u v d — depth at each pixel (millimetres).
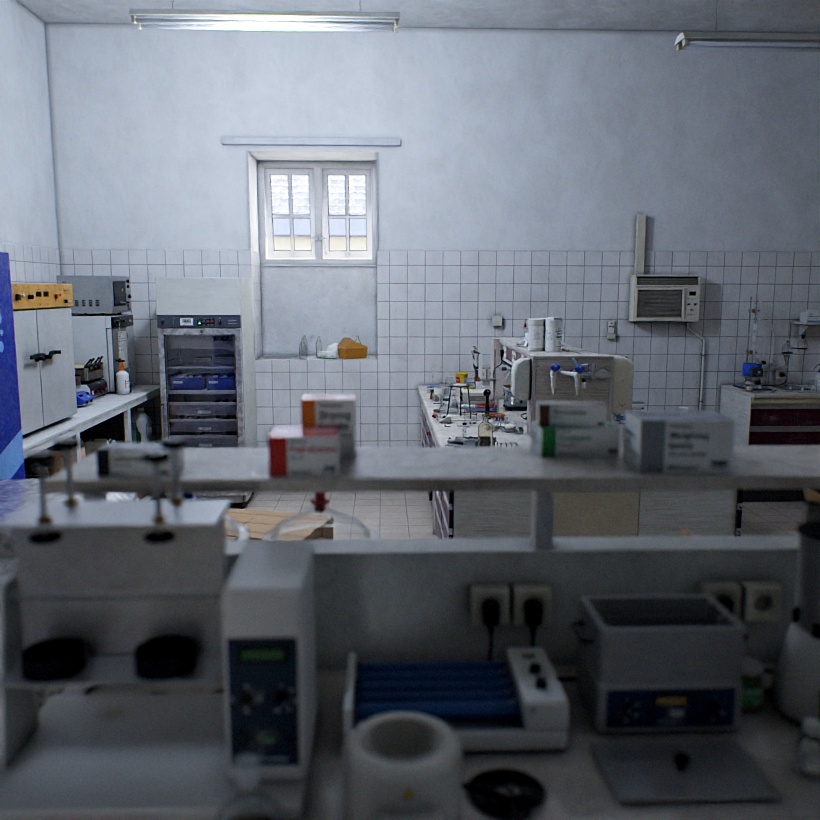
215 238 6742
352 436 1802
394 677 1570
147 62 6515
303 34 6523
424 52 6576
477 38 6573
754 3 5974
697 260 6900
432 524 5994
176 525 1274
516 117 6678
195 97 6568
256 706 1276
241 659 1262
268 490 1603
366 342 7413
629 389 4534
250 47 6524
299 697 1279
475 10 6134
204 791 1275
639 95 6685
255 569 1333
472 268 6845
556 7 6066
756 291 6957
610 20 6357
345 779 1226
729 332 7003
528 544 1803
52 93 6526
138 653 1327
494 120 6675
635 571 1773
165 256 6744
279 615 1256
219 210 6709
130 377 6650
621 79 6661
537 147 6720
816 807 1302
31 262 6169
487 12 6178
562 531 4045
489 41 6580
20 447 3903
